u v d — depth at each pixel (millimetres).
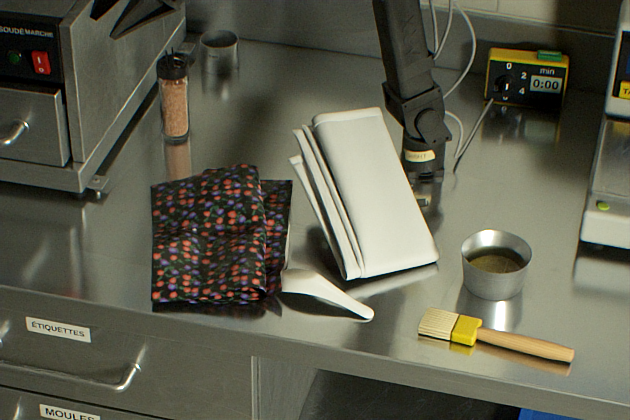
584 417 1706
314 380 2247
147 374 1896
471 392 1731
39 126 1892
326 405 2207
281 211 1932
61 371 1940
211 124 2100
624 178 1846
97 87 1929
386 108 1957
